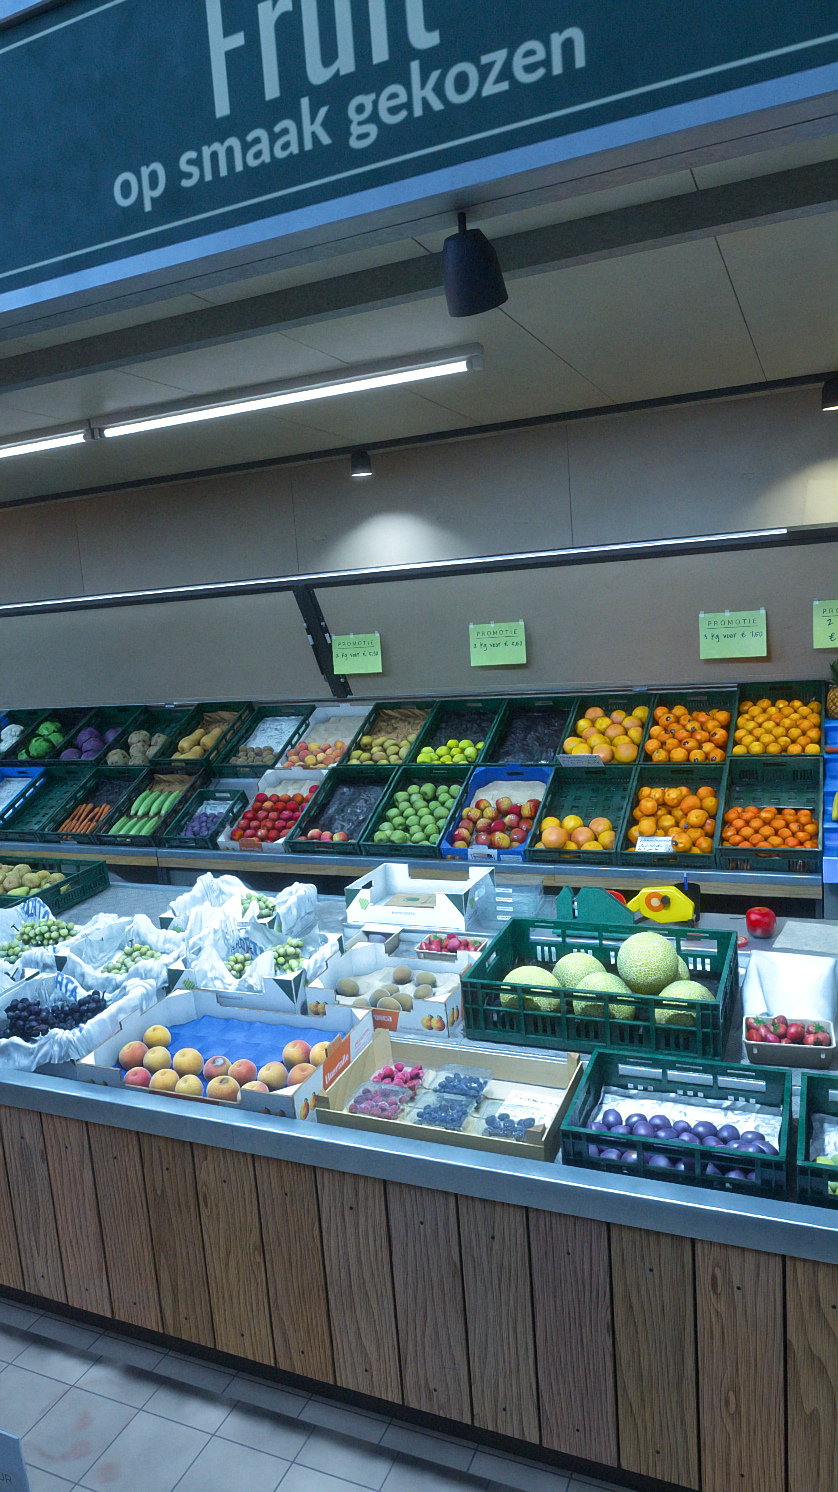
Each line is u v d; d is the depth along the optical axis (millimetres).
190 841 4945
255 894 3230
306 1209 1979
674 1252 1664
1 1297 2518
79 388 3133
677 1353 1691
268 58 1550
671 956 2185
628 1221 1675
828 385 3689
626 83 1342
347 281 2283
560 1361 1789
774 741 4223
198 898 3201
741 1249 1612
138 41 1640
